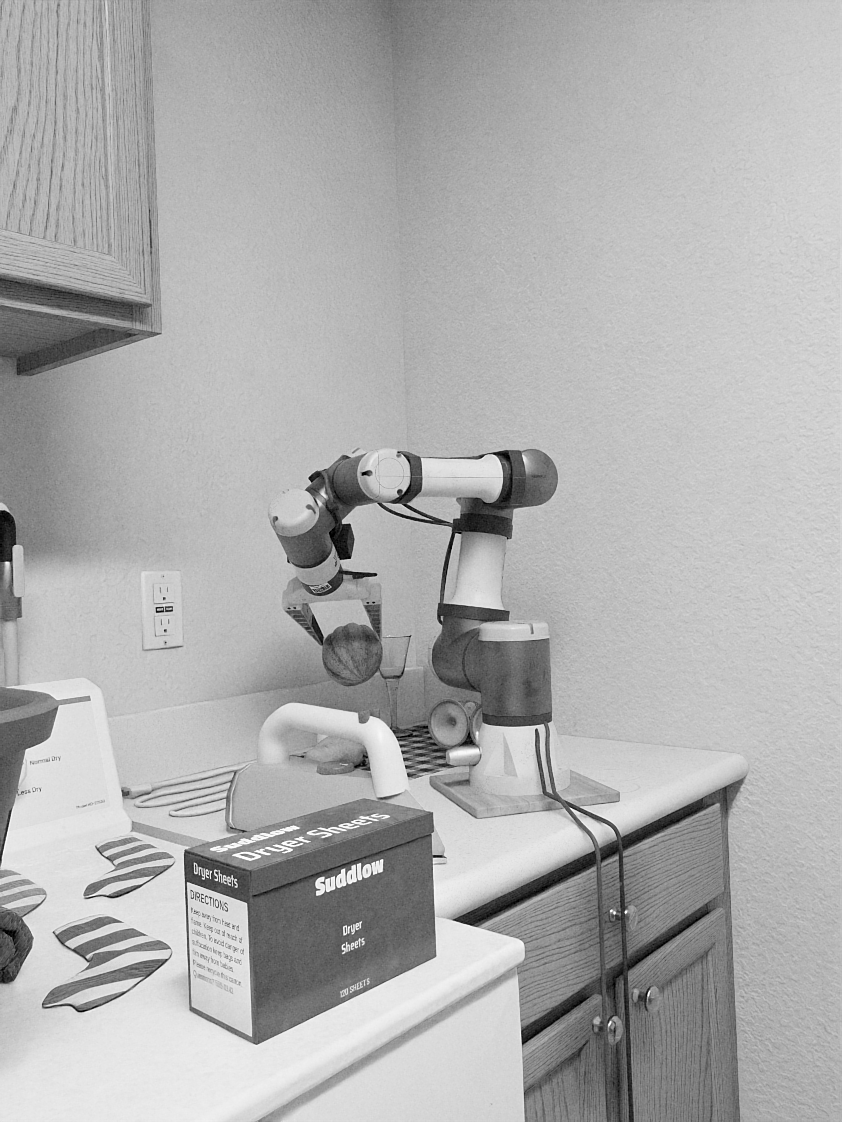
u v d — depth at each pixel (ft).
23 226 3.070
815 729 4.396
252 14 5.177
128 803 4.103
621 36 4.975
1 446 4.051
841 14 4.261
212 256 4.919
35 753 3.485
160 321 3.493
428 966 2.325
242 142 5.094
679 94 4.771
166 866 3.164
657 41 4.844
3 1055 1.973
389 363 5.910
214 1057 1.931
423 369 5.909
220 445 4.915
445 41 5.745
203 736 4.687
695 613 4.770
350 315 5.666
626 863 3.775
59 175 3.170
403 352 6.012
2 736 1.612
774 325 4.483
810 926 4.429
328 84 5.595
